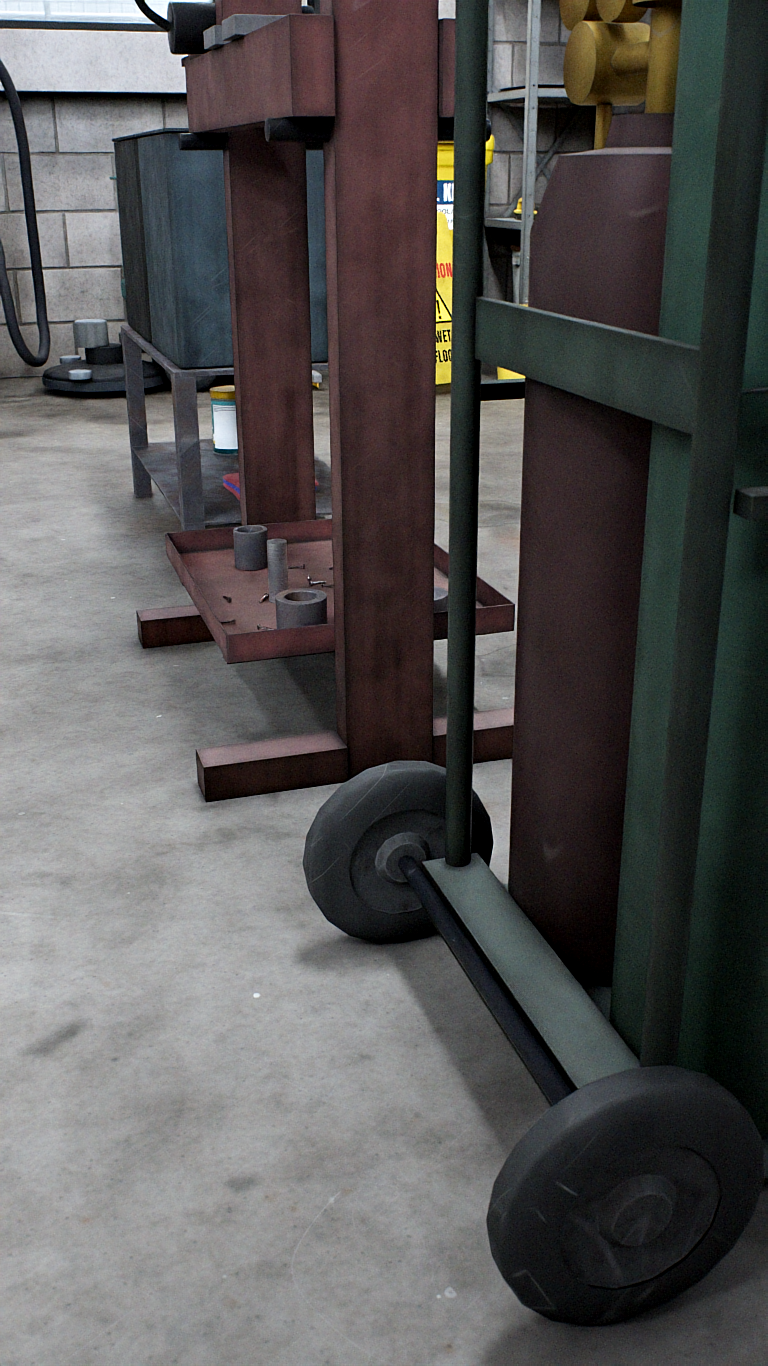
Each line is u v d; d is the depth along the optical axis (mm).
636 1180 847
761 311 757
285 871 1475
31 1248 960
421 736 1704
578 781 1095
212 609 1731
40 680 2035
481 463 3519
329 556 2095
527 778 1143
